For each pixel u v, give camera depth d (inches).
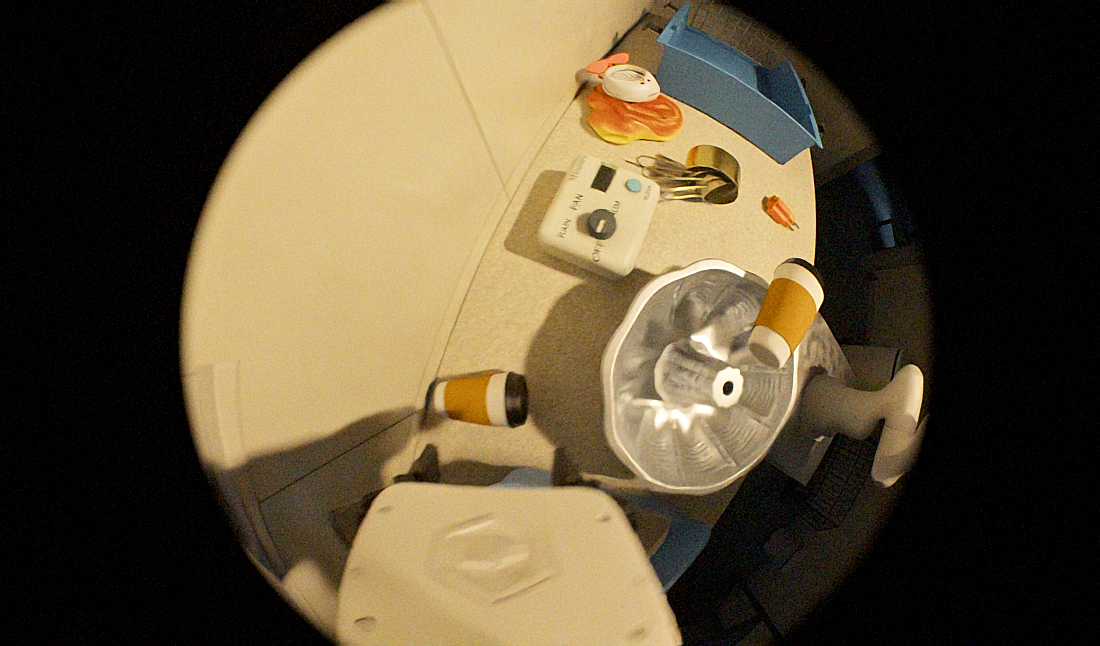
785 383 10.13
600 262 11.23
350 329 6.01
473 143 7.47
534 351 13.72
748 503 48.20
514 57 5.73
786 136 9.89
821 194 44.98
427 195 6.87
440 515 3.12
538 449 13.89
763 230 13.27
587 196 10.91
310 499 4.91
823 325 19.52
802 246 13.22
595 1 5.48
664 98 11.18
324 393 5.47
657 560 12.54
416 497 3.41
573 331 13.66
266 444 3.21
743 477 13.80
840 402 14.61
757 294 10.10
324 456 5.75
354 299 5.78
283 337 3.60
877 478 7.07
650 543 3.67
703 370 10.10
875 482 7.23
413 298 8.88
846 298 45.96
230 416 2.07
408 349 9.90
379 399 8.72
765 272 13.37
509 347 13.73
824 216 45.28
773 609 28.57
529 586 2.09
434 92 4.30
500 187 11.53
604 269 11.58
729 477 9.83
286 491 3.79
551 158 13.36
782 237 13.24
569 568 2.42
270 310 3.05
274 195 2.15
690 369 11.06
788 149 10.85
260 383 3.04
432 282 9.79
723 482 9.80
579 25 6.80
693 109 13.01
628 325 9.65
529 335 13.70
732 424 12.31
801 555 33.34
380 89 2.86
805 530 41.29
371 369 7.67
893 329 32.53
